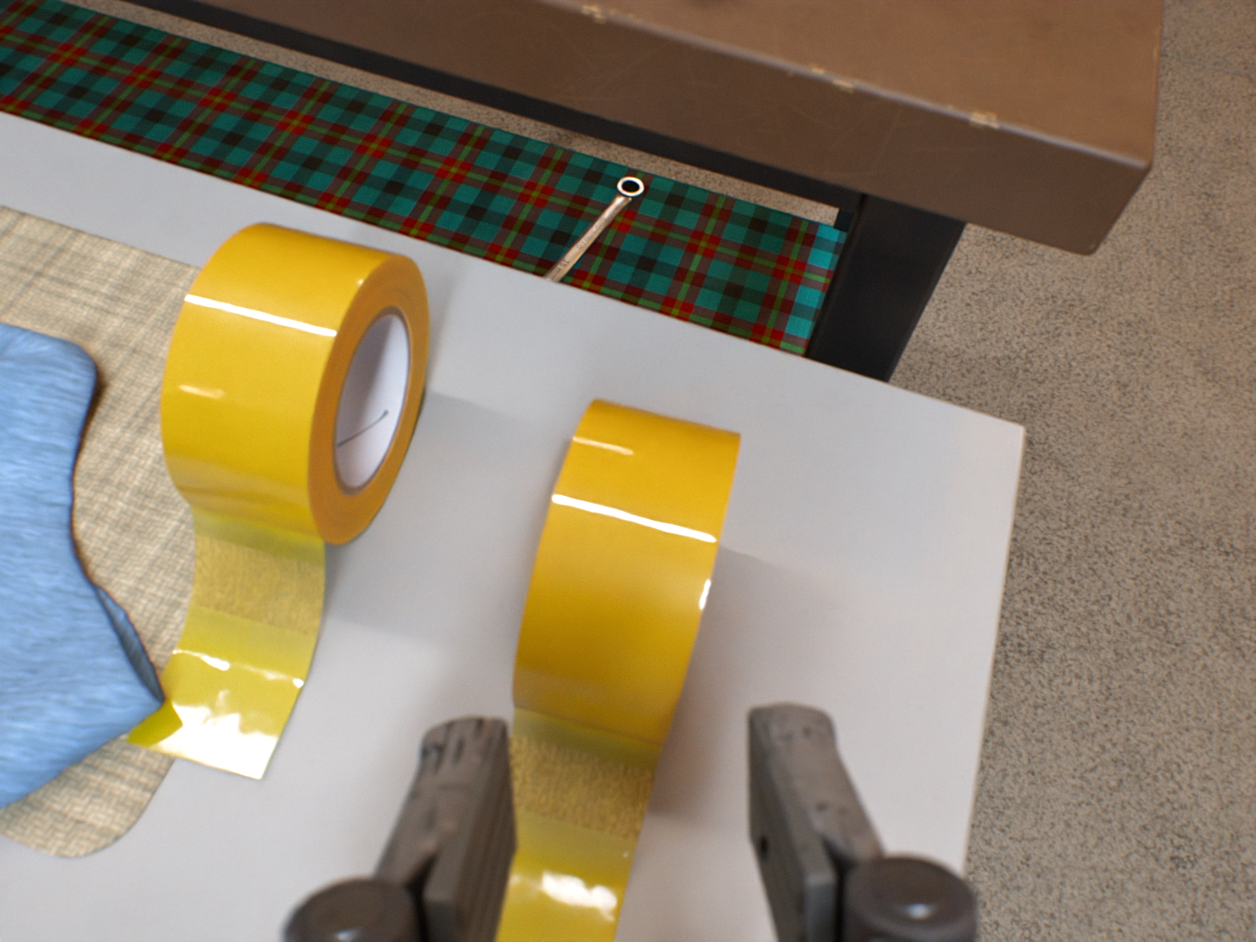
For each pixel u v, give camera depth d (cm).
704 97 28.2
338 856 24.5
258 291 23.2
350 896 11.3
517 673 21.8
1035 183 27.0
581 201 90.7
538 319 34.1
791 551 30.1
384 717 26.4
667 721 21.8
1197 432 136.1
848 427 32.7
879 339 38.4
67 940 23.1
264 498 24.1
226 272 23.4
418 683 27.0
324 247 24.7
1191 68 180.8
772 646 28.4
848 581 29.7
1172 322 146.7
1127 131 26.2
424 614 28.1
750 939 24.3
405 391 29.2
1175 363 142.5
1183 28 187.4
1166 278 151.5
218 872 24.1
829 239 90.7
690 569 20.7
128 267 33.7
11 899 23.5
